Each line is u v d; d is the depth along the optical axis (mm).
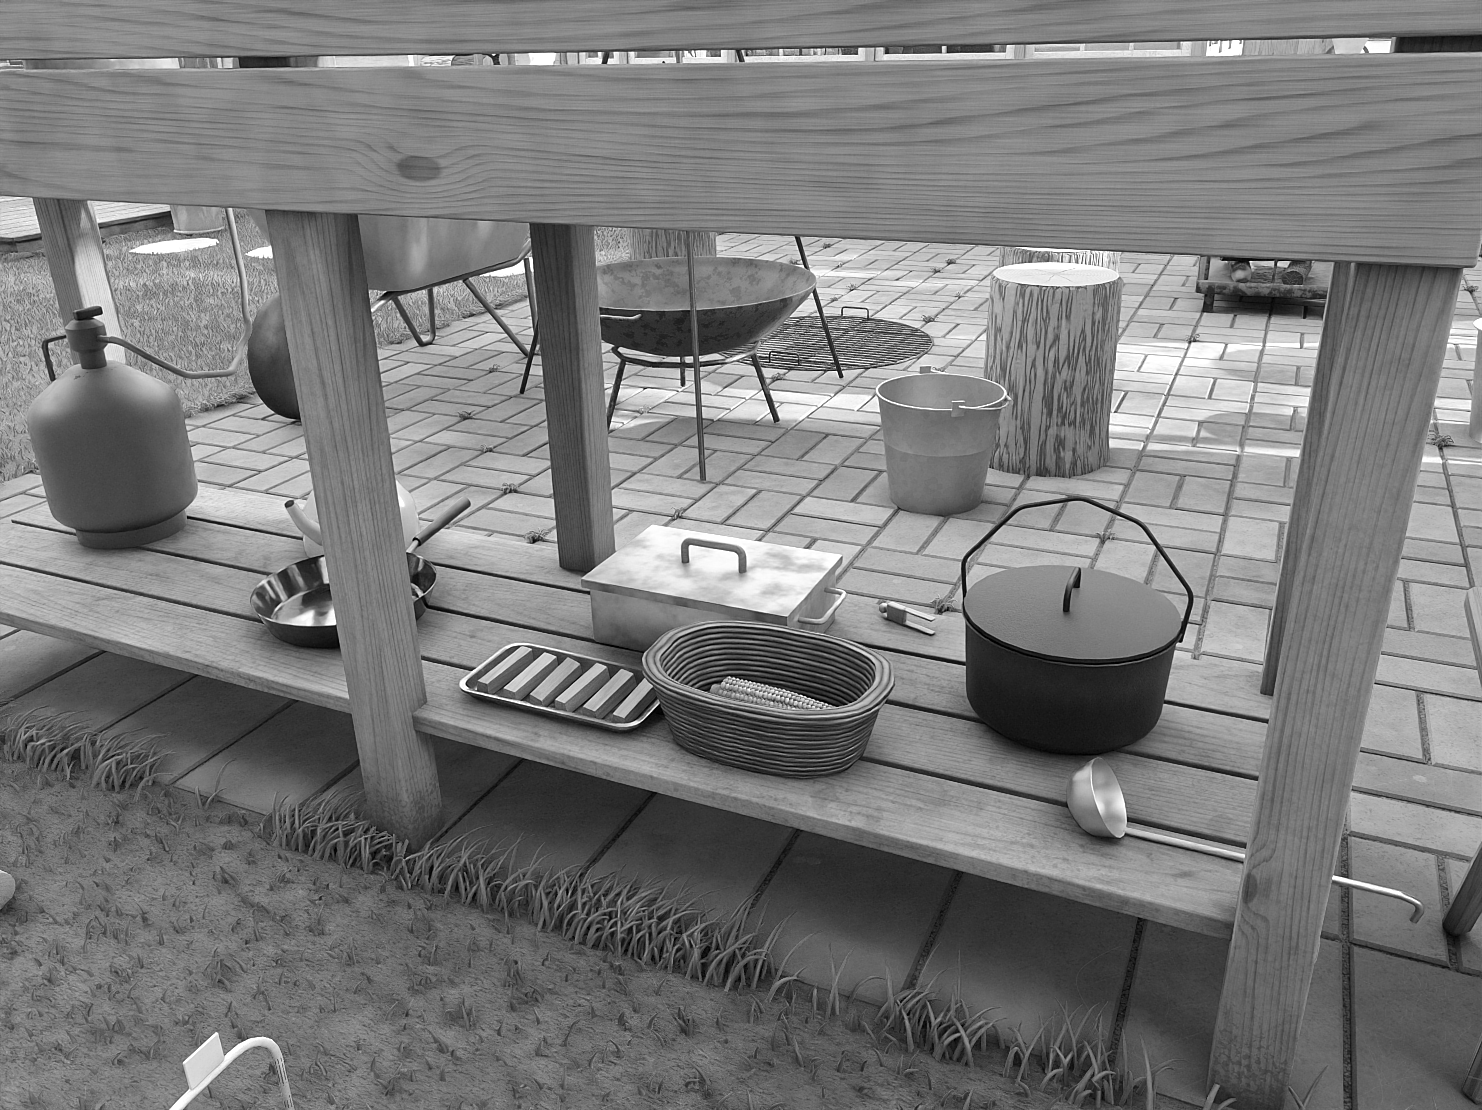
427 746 1596
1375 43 9044
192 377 2051
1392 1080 1230
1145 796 1353
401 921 1494
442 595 1880
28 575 1989
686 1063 1279
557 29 1061
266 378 3244
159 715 1952
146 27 1254
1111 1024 1308
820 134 996
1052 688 1374
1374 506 939
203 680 2054
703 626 1542
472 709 1562
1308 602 988
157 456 2047
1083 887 1222
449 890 1530
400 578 1494
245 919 1505
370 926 1487
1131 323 4243
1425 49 819
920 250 5701
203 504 2271
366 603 1462
